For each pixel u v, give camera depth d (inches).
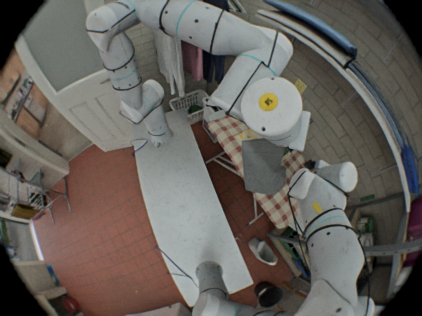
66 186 46.16
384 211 13.59
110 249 40.38
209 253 25.14
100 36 6.08
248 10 23.20
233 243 26.51
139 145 32.95
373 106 8.82
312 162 18.95
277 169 23.88
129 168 56.26
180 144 34.36
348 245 4.37
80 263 32.03
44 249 23.98
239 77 8.77
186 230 26.67
